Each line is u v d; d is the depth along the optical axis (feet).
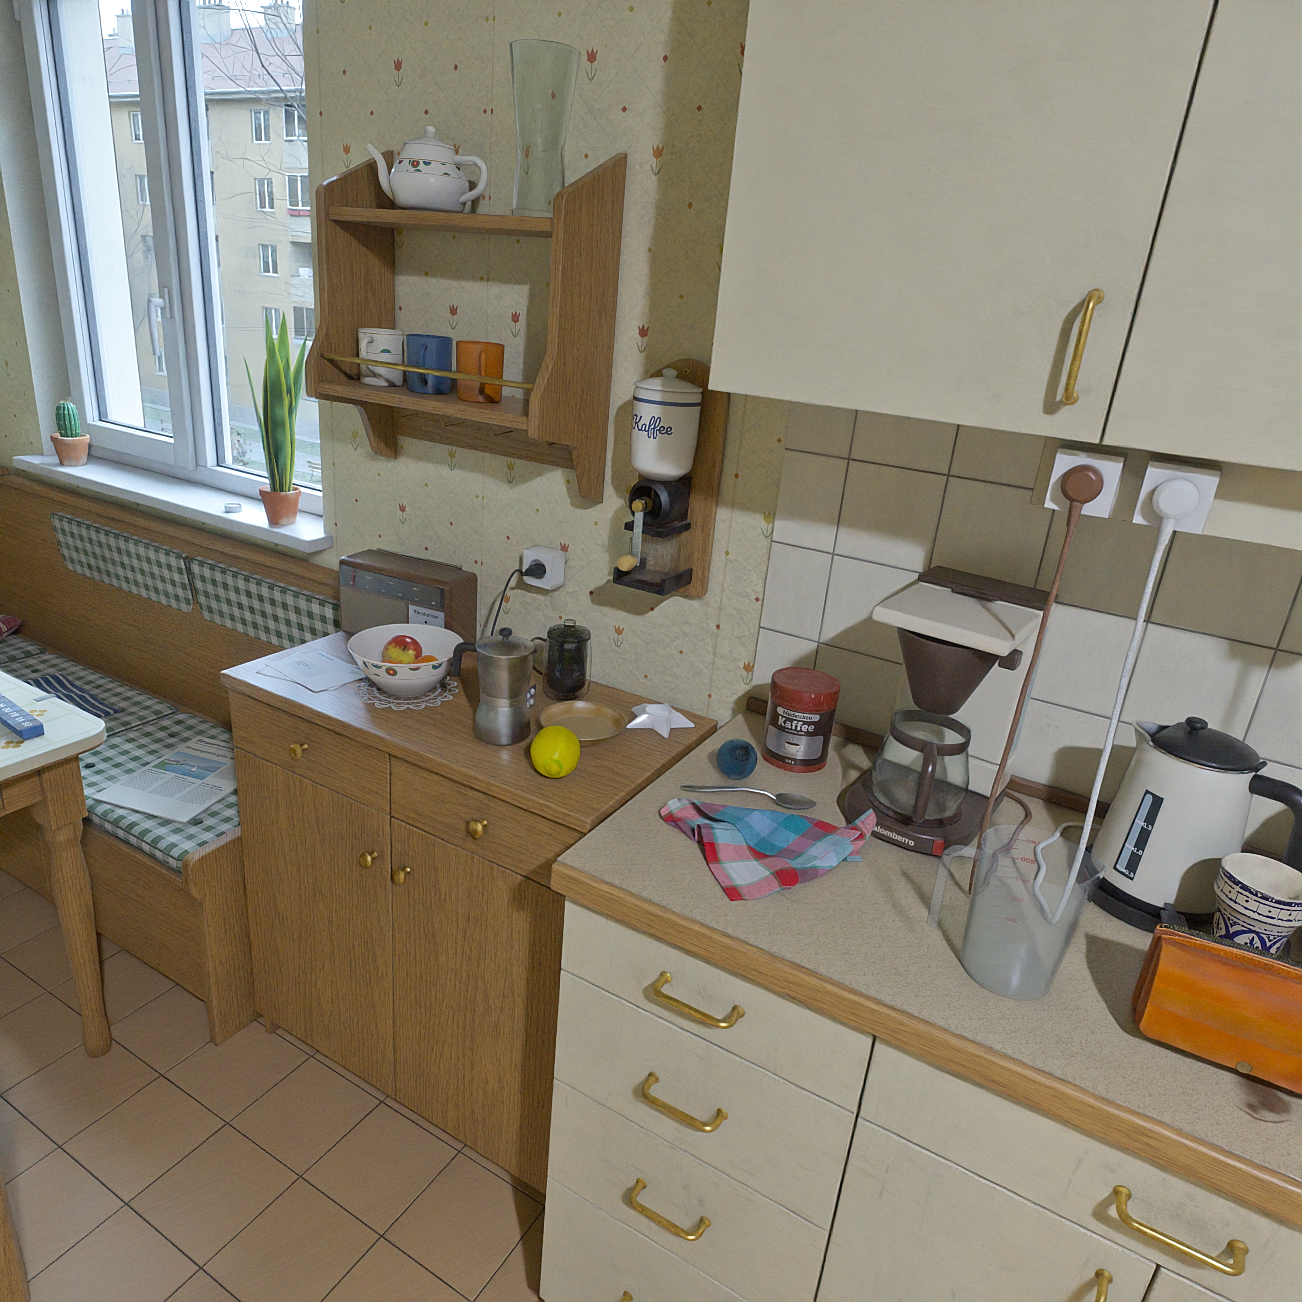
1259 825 4.082
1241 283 2.748
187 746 7.117
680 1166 3.844
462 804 4.708
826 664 4.932
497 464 5.722
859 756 4.774
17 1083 5.936
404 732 4.875
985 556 4.362
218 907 6.025
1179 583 3.982
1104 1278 2.950
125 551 7.819
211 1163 5.523
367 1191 5.441
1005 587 4.074
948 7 2.933
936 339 3.221
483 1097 5.303
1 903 7.519
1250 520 3.094
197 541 7.236
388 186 5.131
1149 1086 2.830
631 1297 4.242
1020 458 4.167
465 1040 5.241
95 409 8.279
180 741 7.249
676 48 4.471
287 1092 6.042
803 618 4.927
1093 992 3.213
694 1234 3.784
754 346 3.561
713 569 5.152
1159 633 4.075
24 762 4.998
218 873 5.953
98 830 6.265
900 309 3.254
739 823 3.927
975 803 4.194
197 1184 5.391
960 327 3.171
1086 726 4.340
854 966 3.234
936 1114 3.130
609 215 4.724
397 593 5.752
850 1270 3.522
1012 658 3.686
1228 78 2.635
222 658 7.625
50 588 8.729
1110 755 4.321
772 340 3.518
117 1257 4.963
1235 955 2.930
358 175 5.287
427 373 5.009
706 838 3.793
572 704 5.223
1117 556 4.076
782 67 3.233
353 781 5.112
